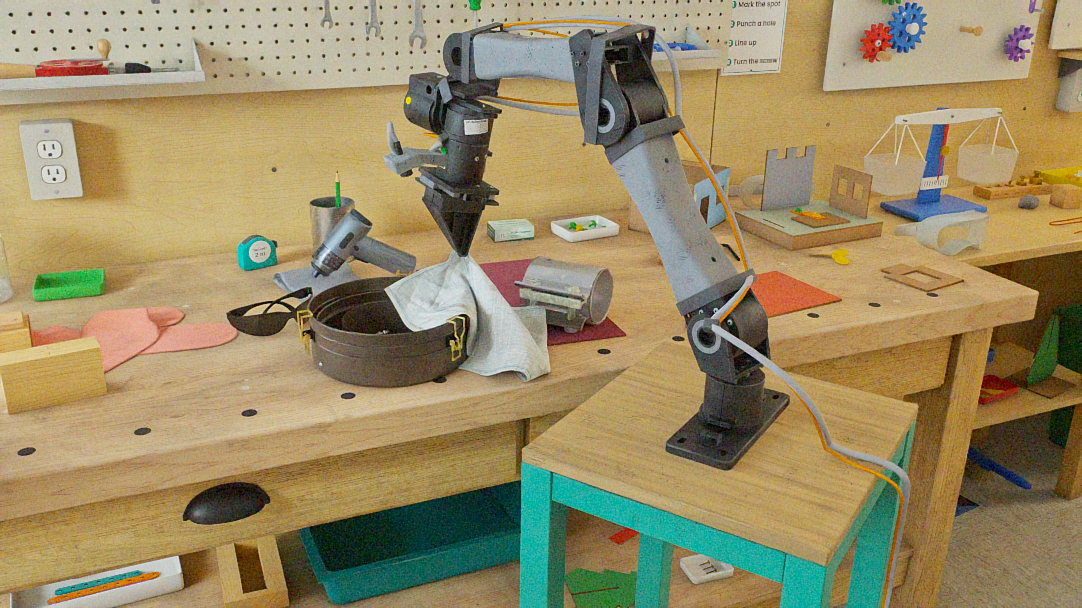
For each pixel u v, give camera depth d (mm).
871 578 1224
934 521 1795
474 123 1255
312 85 1668
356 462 1269
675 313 1505
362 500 1292
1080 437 2381
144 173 1636
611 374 1318
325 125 1732
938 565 1847
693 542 967
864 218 1894
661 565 1398
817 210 1942
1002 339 2577
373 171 1796
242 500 1199
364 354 1232
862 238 1869
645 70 1104
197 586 1684
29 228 1593
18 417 1163
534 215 1964
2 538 1114
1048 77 2417
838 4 2052
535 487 1056
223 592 1621
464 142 1263
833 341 1467
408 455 1297
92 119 1576
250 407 1197
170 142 1636
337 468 1261
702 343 1054
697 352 1062
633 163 1072
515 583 1707
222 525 1222
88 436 1124
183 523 1199
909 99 2259
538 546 1080
